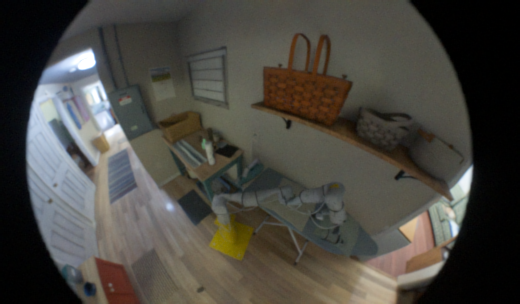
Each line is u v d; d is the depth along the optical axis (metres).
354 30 0.322
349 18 0.301
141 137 1.352
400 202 0.488
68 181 0.909
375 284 0.711
